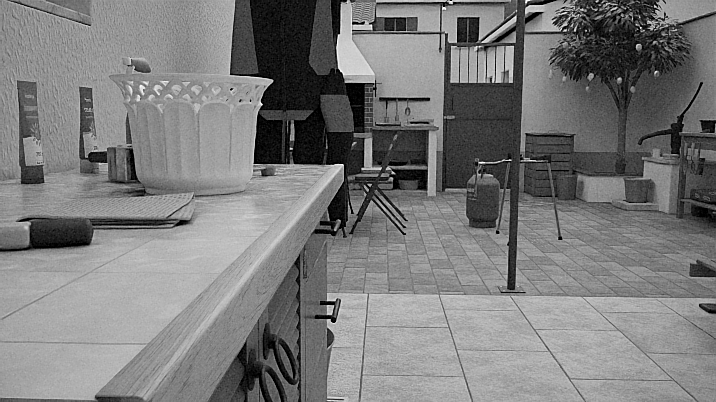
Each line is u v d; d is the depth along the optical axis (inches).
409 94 347.78
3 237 21.68
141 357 12.05
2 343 12.99
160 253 21.59
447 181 352.90
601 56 308.67
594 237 218.90
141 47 72.45
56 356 12.30
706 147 239.60
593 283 157.79
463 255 189.60
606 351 111.79
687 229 235.62
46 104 52.13
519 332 121.47
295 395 42.47
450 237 217.64
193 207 30.01
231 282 17.54
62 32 54.62
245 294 17.77
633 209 282.86
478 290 150.93
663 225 244.17
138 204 30.11
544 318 130.06
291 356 31.00
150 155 36.86
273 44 91.15
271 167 49.96
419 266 175.04
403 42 344.51
